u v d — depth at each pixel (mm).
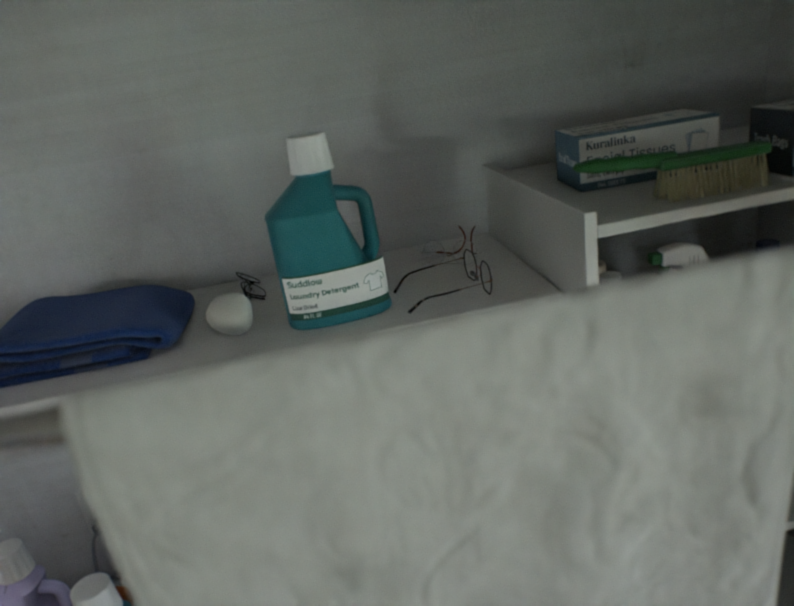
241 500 412
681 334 421
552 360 414
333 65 1200
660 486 472
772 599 536
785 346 438
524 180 1114
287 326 1040
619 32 1262
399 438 416
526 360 411
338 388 396
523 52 1246
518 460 440
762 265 423
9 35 1102
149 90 1166
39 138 1165
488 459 434
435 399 412
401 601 458
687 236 1443
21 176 1183
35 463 1388
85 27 1115
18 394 953
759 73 1336
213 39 1153
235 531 419
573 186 1090
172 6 1125
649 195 979
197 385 389
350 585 443
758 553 500
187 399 388
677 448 464
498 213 1264
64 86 1142
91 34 1120
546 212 1007
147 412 385
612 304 413
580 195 1042
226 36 1155
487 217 1349
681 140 1042
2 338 982
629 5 1247
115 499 396
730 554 499
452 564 465
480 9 1206
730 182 927
